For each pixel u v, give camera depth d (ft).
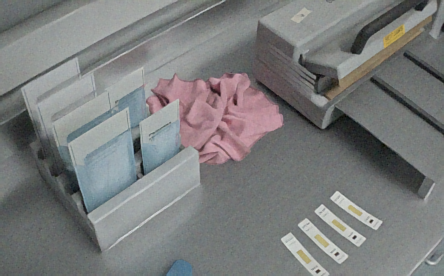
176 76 3.643
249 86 3.670
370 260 2.885
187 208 3.059
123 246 2.889
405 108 3.275
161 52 3.680
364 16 3.559
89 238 2.909
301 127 3.468
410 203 3.127
